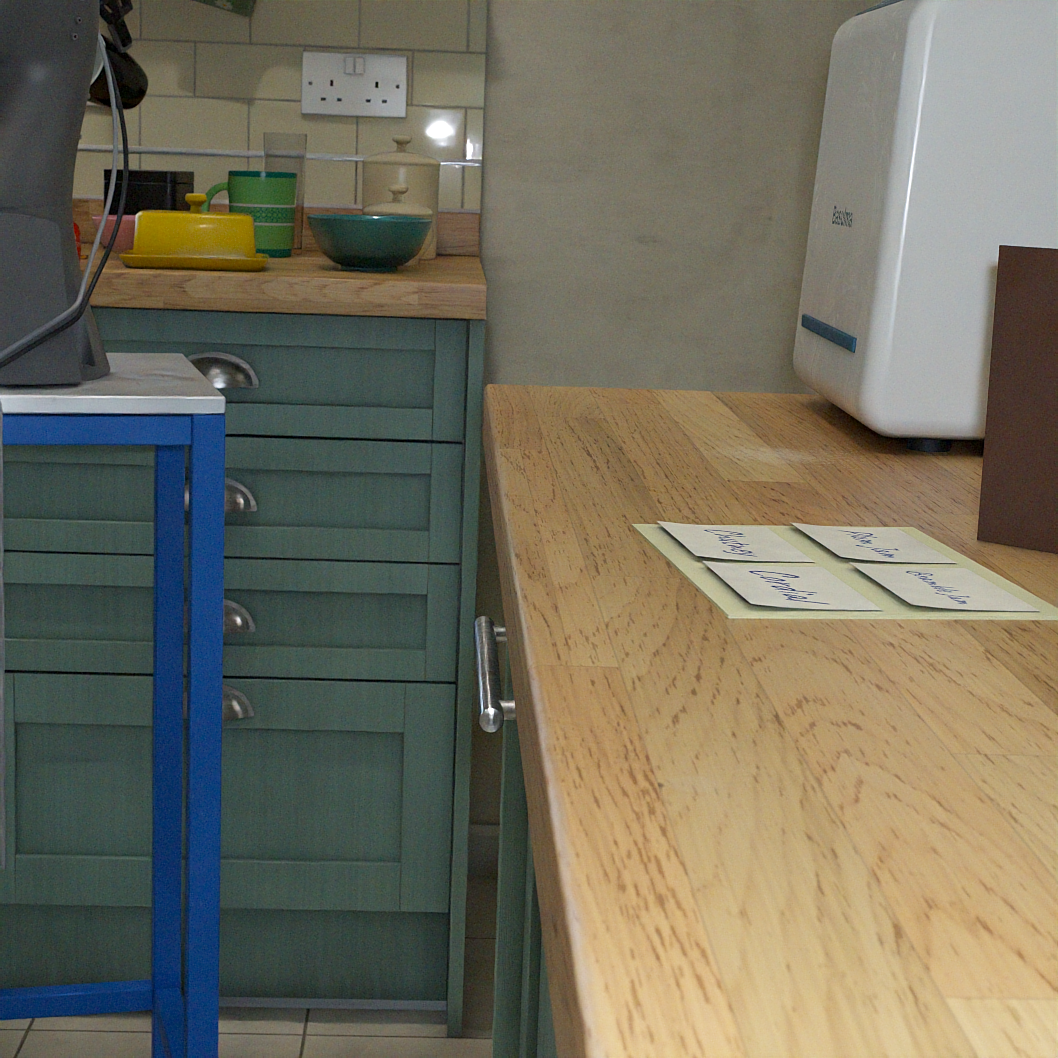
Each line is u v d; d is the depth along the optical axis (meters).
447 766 2.521
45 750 2.506
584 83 2.957
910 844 0.477
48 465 2.446
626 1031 0.370
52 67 1.932
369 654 2.493
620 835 0.476
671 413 1.256
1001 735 0.571
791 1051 0.364
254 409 2.436
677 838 0.475
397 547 2.472
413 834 2.534
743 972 0.398
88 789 2.517
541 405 1.271
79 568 2.461
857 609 0.717
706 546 0.817
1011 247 0.843
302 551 2.468
